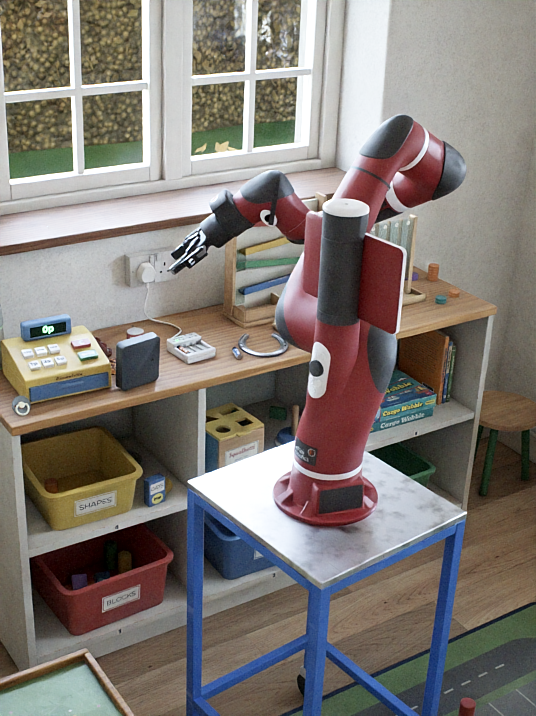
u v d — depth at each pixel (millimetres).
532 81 3413
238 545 2929
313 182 3200
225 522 2099
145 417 2939
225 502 2109
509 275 3710
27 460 2758
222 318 2949
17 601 2627
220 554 2959
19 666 2747
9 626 2746
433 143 2179
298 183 3184
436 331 3215
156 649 2854
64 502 2562
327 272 1906
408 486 2187
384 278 1873
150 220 2822
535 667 2834
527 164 3547
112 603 2764
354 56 3181
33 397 2446
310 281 2037
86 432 2824
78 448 2825
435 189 2243
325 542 2000
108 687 2041
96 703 2022
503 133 3431
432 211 3391
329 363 1967
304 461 2051
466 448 3317
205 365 2680
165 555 2839
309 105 3263
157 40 2899
